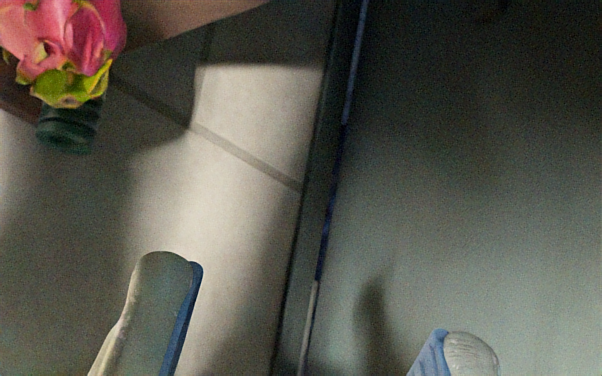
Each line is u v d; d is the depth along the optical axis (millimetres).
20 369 616
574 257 589
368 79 824
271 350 765
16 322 616
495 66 697
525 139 652
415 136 749
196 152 724
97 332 656
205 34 737
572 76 633
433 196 712
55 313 635
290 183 790
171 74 712
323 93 815
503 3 706
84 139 563
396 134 770
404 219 731
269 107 778
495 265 641
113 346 159
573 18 647
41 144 635
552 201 616
